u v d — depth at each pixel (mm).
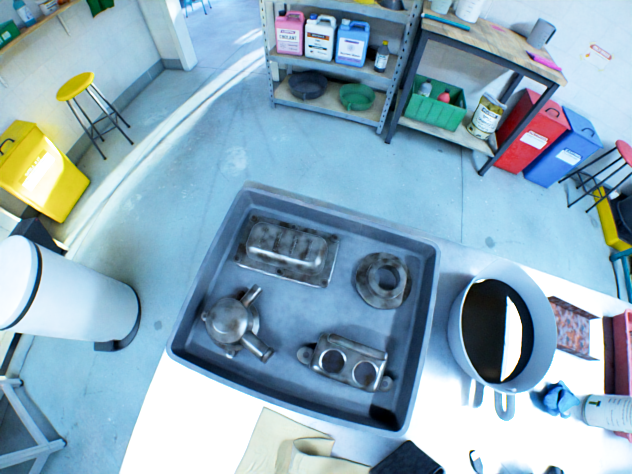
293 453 286
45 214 1367
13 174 953
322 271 412
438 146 1774
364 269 415
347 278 416
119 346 1085
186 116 1834
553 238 1474
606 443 271
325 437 310
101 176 1564
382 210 1504
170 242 1365
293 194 487
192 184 1542
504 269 385
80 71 1364
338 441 310
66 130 1442
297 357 359
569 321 383
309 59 1444
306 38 1330
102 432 891
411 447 285
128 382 1021
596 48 912
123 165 1609
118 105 1836
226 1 3141
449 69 1496
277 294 400
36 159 1071
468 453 295
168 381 333
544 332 338
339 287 409
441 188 1600
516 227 1497
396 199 1543
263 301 394
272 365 353
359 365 330
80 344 1071
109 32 1438
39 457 677
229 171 1593
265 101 1917
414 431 315
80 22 1183
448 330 374
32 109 1130
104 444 865
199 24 2711
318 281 405
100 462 820
